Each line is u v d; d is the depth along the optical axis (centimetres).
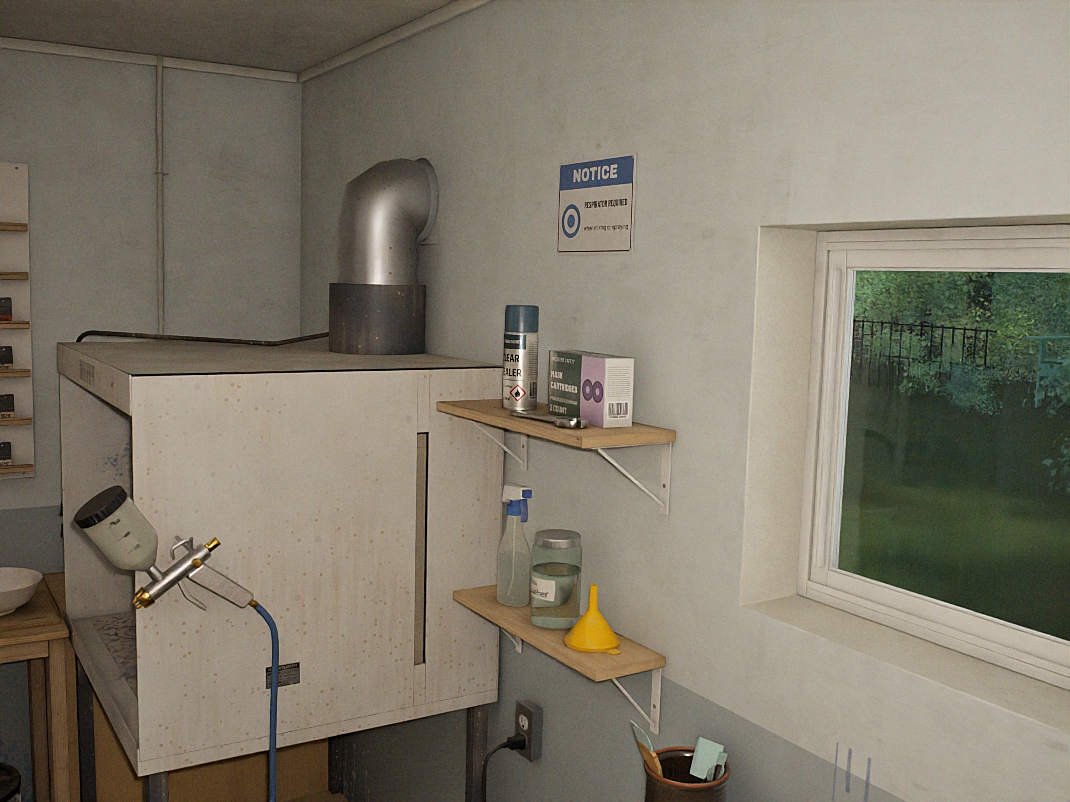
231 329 325.9
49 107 291.5
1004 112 124.6
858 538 163.6
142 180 307.0
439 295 252.9
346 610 211.8
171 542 191.6
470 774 235.0
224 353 239.2
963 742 132.6
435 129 251.6
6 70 284.7
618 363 179.2
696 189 172.5
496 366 228.4
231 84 317.5
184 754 197.2
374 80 281.1
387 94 274.3
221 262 322.0
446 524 221.9
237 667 200.9
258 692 203.7
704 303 171.9
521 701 223.2
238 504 197.6
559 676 213.5
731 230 165.8
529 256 217.4
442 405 209.6
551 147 208.9
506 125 223.4
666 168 178.8
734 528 167.7
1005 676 138.4
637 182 185.8
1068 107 117.7
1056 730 121.7
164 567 191.4
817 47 149.2
